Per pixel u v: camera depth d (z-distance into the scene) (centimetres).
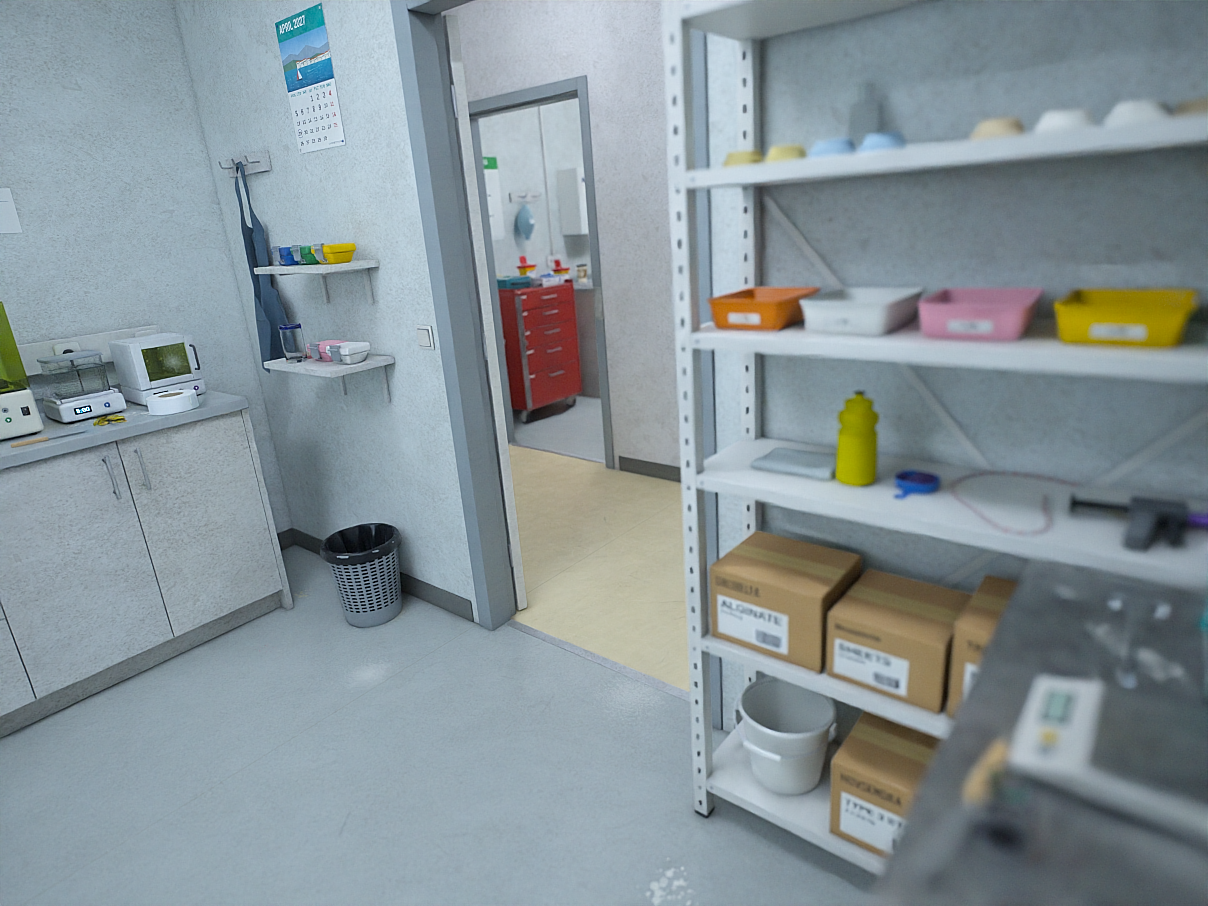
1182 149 112.2
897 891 60.6
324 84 240.3
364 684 244.1
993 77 124.7
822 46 140.5
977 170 130.2
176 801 199.1
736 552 164.6
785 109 148.4
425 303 240.4
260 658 263.8
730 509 186.2
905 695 137.9
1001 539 116.5
